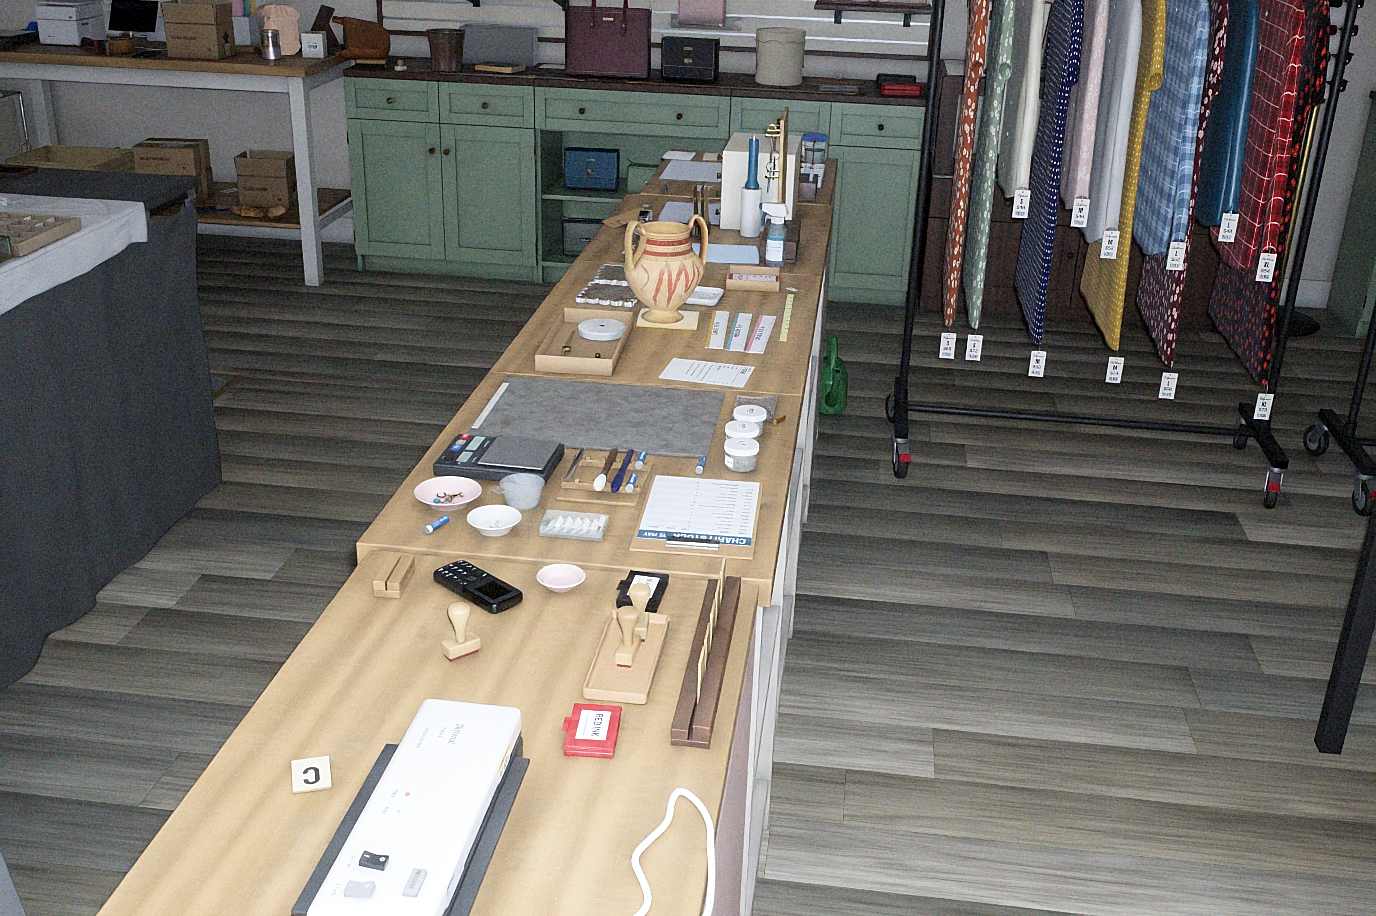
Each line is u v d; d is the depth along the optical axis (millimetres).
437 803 1210
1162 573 3693
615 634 1593
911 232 5623
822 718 3028
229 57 5598
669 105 5556
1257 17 3564
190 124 6309
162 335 3546
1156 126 3940
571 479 1974
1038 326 3905
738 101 5506
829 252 4008
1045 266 3865
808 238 3259
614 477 1939
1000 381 5006
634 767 1371
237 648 3214
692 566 1757
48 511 3109
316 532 3761
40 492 3070
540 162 5730
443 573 1690
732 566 1761
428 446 4315
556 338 2539
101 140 6396
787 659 3244
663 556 1780
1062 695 3140
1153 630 3417
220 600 3412
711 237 3241
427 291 5788
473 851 1206
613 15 5608
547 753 1387
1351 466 4393
